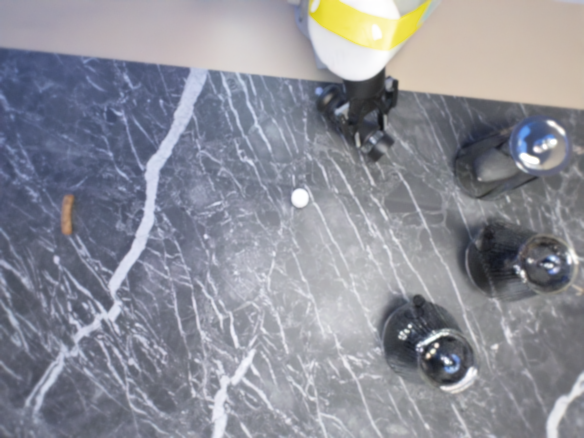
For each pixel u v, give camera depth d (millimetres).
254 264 671
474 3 725
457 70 711
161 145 691
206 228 677
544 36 719
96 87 702
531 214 682
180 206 680
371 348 657
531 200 684
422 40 717
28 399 646
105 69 705
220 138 693
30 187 682
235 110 698
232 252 673
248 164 689
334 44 324
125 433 642
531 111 701
